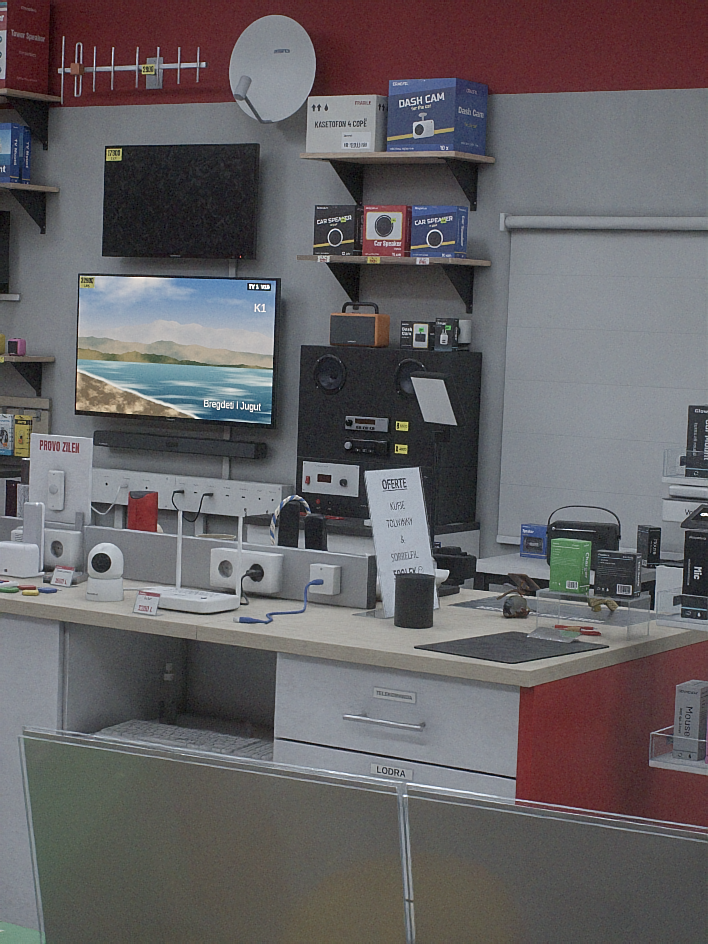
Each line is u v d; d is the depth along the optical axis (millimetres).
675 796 4279
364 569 4415
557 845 928
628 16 7105
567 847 926
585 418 7238
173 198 8051
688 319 7018
